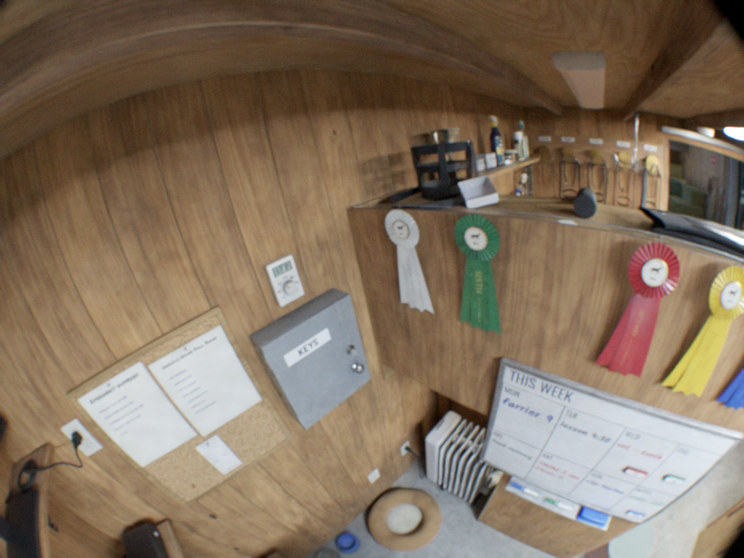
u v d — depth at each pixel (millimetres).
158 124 441
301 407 779
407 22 364
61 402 364
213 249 607
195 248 576
